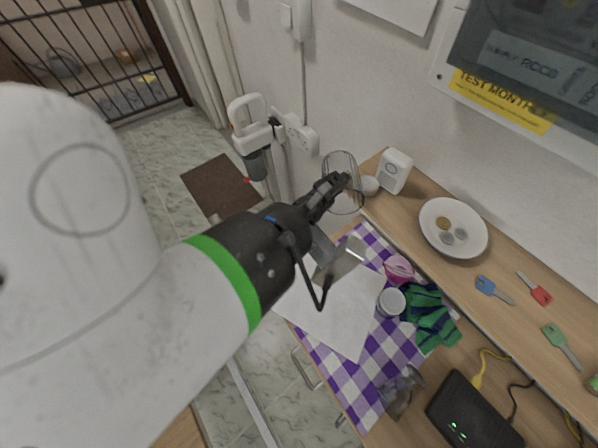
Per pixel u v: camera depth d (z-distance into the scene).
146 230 0.153
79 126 0.117
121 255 0.131
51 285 0.106
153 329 0.146
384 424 0.507
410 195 0.476
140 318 0.138
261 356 1.254
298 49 0.627
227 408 1.133
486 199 0.426
